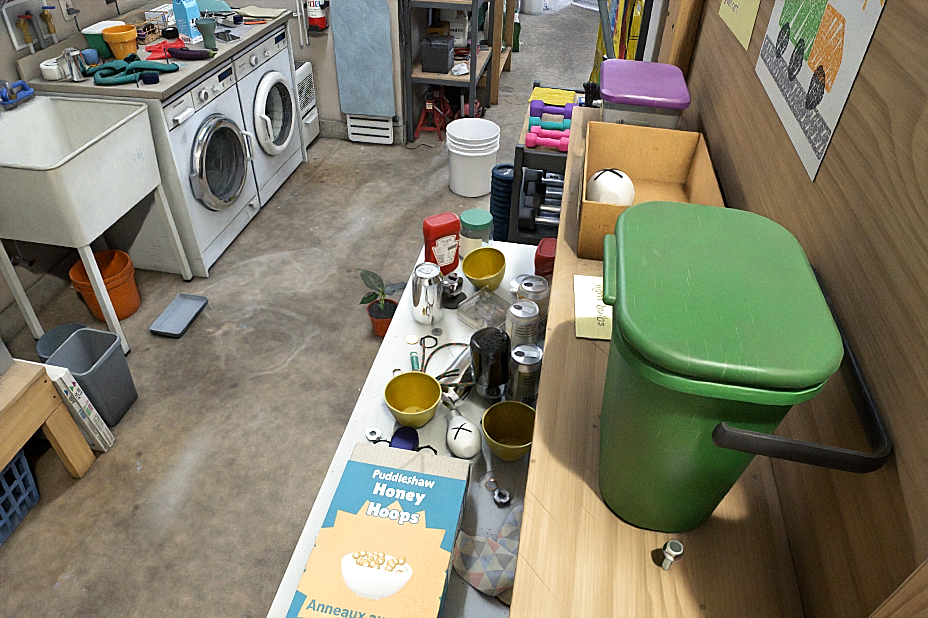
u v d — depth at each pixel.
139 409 2.270
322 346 2.566
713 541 0.421
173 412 2.265
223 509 1.957
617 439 0.390
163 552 1.832
